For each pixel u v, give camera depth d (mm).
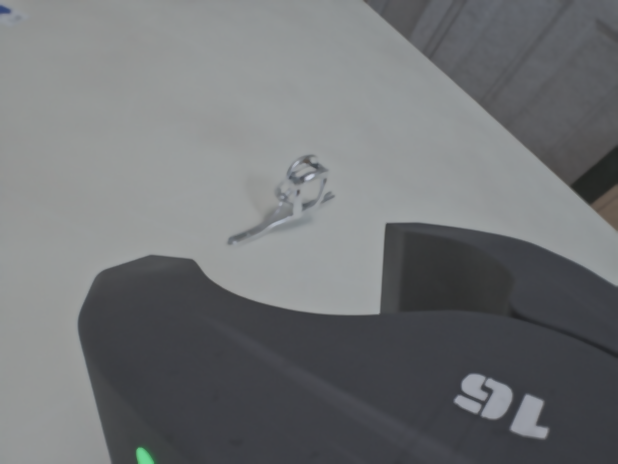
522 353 53
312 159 274
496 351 54
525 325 60
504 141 551
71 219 245
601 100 1571
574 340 56
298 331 59
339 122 425
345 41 564
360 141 417
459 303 99
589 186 1834
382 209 361
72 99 306
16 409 178
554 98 1690
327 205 338
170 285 78
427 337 57
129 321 64
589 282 72
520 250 88
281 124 385
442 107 545
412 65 600
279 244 293
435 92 568
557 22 1601
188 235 269
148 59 373
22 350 193
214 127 347
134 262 106
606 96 1555
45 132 278
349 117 439
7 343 192
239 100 384
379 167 400
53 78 313
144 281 84
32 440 173
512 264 80
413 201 386
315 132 397
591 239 471
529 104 1777
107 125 303
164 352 55
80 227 244
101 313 68
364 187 371
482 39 1848
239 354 54
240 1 521
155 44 392
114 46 366
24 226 231
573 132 1676
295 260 289
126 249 246
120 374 51
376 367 51
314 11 591
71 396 189
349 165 384
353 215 342
